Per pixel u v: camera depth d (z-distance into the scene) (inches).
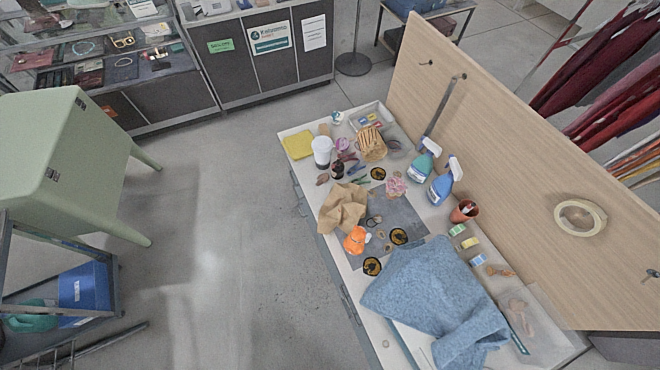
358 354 60.41
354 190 43.58
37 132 50.62
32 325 52.54
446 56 35.59
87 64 80.84
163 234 75.14
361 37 129.19
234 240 74.39
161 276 69.07
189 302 65.85
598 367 59.52
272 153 90.85
